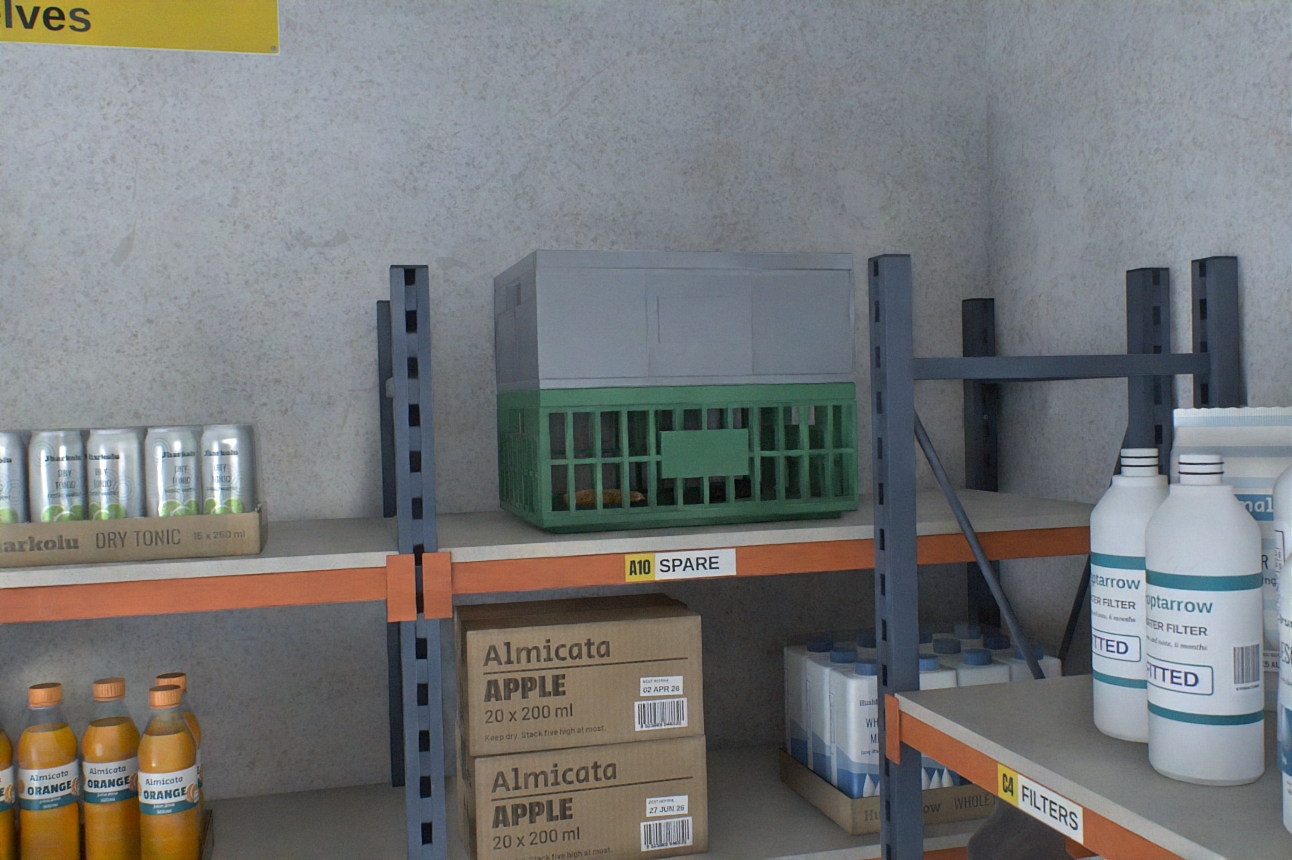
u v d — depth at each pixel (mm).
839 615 1921
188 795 1362
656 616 1401
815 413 1587
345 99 1719
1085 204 1721
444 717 1767
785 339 1477
